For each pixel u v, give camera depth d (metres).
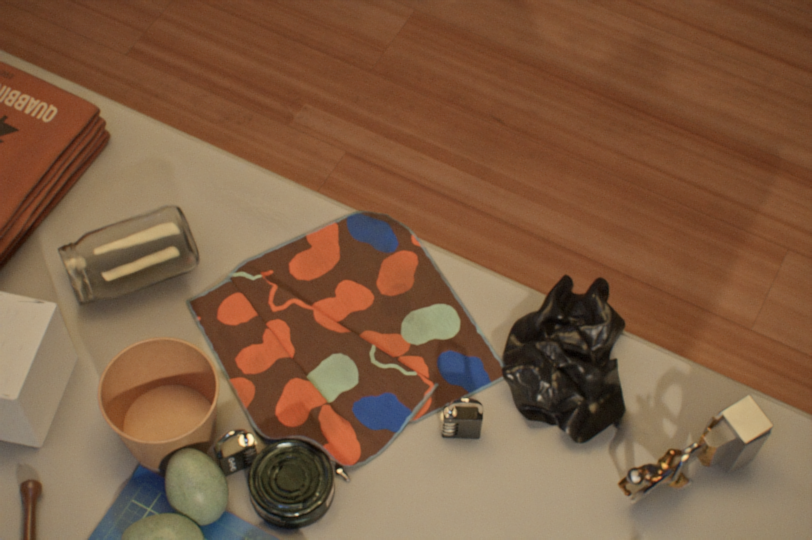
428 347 1.424
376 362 1.401
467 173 2.464
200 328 1.430
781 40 2.654
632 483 1.266
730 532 1.321
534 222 2.409
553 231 2.399
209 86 2.562
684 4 2.700
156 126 1.576
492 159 2.482
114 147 1.559
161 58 2.597
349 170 2.462
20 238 1.461
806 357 2.271
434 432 1.373
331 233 1.498
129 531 1.255
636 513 1.329
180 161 1.550
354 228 1.503
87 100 1.595
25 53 2.598
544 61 2.612
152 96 2.546
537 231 2.399
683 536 1.317
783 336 2.293
